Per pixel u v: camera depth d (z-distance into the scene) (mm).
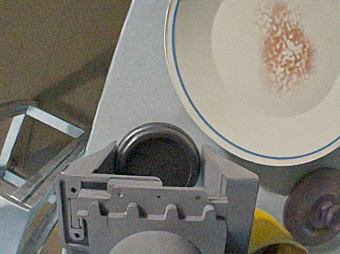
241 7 322
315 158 333
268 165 354
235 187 186
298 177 360
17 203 417
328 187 355
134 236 162
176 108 336
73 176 175
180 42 308
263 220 305
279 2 324
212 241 167
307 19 329
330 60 338
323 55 337
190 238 166
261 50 330
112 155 236
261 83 335
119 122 333
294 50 333
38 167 1240
